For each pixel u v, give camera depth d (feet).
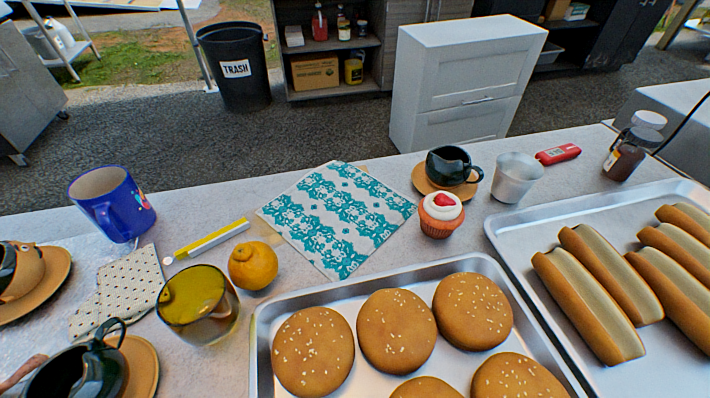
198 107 8.485
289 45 7.475
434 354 1.242
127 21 14.189
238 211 1.810
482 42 5.213
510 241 1.644
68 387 1.107
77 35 12.825
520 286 1.463
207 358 1.239
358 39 7.871
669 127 2.410
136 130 7.666
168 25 13.752
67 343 1.280
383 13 7.179
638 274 1.341
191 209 1.822
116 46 11.899
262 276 1.344
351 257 1.572
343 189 1.915
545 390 1.015
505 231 1.693
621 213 1.787
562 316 1.353
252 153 6.984
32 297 1.397
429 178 1.853
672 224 1.618
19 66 6.572
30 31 9.107
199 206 1.839
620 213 1.787
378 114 8.206
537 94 9.008
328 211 1.782
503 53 5.506
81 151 7.045
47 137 7.451
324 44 7.614
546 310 1.296
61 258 1.536
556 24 8.642
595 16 8.770
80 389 0.949
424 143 6.451
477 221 1.753
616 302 1.301
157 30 13.194
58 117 8.115
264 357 1.204
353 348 1.149
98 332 1.072
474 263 1.498
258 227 1.723
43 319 1.352
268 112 8.288
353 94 8.578
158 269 1.491
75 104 8.614
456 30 5.539
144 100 8.776
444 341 1.278
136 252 1.568
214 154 6.959
